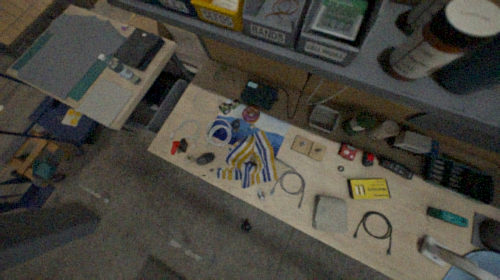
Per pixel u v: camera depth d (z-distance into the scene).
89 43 0.983
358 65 0.281
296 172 0.665
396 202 0.615
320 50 0.274
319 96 0.733
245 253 1.376
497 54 0.195
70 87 0.904
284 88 0.778
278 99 0.761
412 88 0.263
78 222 1.365
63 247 1.485
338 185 0.645
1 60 2.176
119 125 0.853
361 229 0.598
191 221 1.473
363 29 0.277
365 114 0.590
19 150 1.602
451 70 0.244
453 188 0.603
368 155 0.642
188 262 1.386
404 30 0.291
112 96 0.874
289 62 0.307
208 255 1.390
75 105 0.879
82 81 0.914
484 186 0.599
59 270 1.435
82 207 1.554
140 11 0.368
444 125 0.541
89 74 0.924
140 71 0.912
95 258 1.442
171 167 1.622
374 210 0.612
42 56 0.980
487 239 0.548
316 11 0.315
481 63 0.210
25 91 2.006
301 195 0.644
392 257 0.569
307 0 0.253
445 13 0.185
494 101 0.248
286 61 0.308
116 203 1.561
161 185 1.579
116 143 1.733
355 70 0.278
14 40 1.016
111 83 0.897
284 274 1.317
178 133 0.751
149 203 1.541
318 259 1.330
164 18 0.352
